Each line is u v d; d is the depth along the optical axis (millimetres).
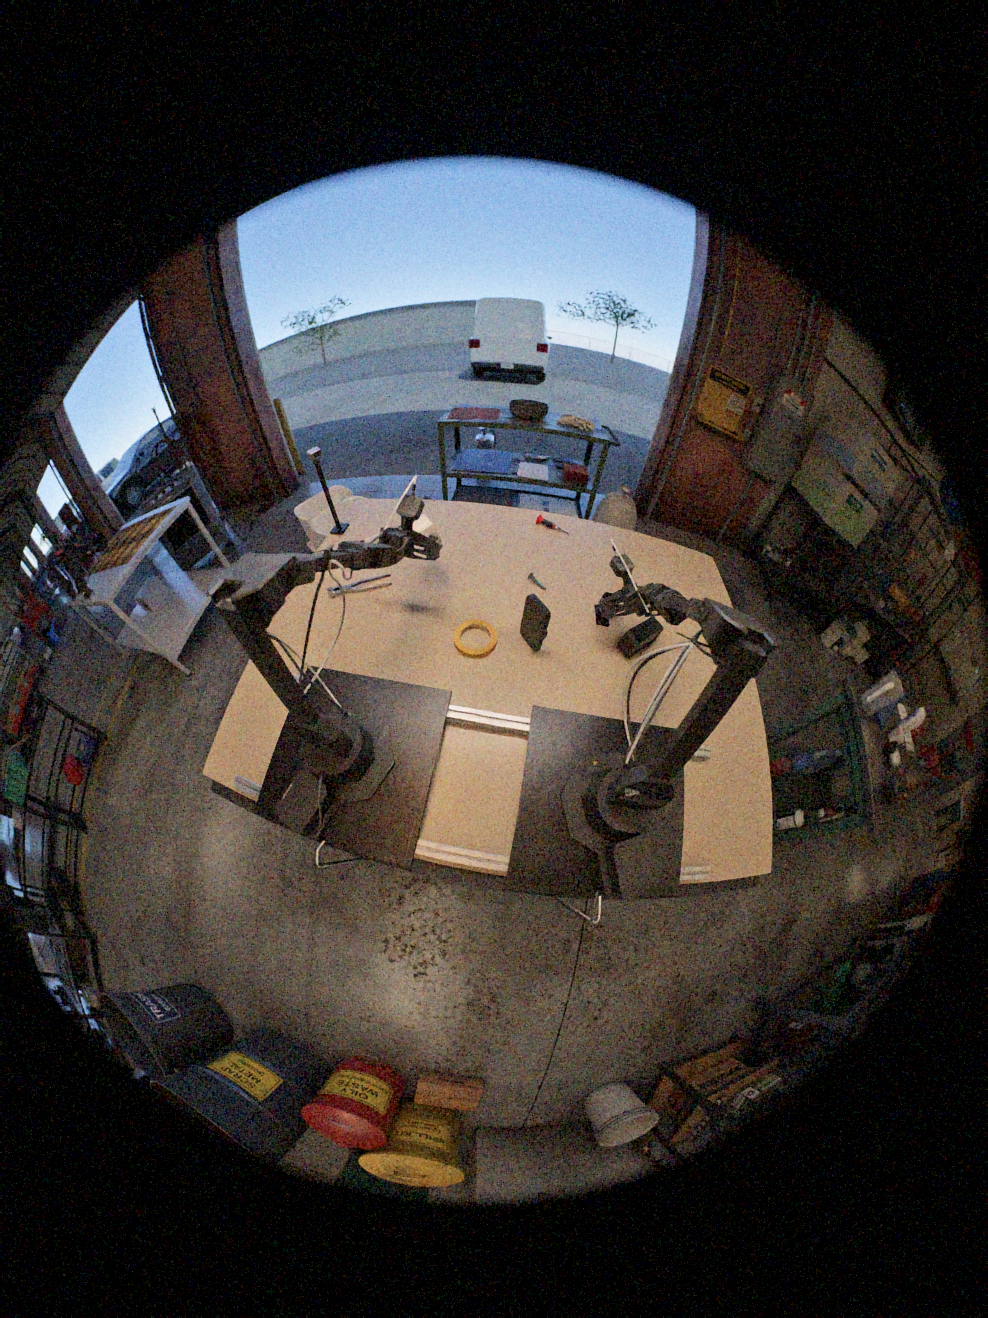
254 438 1957
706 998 742
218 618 1904
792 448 1114
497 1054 737
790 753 1171
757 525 1995
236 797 595
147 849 1079
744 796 575
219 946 897
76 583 761
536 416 1436
